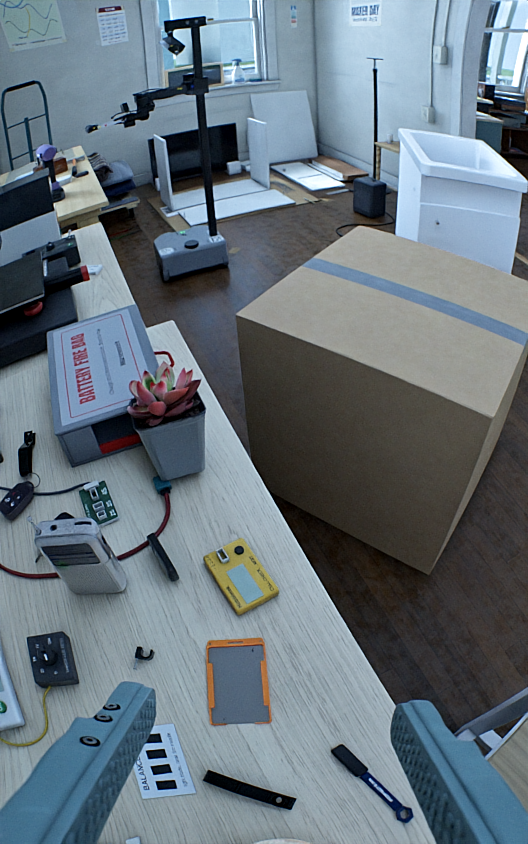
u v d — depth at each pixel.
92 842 0.069
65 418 0.617
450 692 1.049
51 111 2.929
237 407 1.812
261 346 1.152
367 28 2.668
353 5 2.658
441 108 2.523
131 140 3.445
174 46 1.587
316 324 1.096
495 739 0.820
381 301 1.153
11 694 0.398
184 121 3.511
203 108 1.978
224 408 1.812
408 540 1.263
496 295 1.169
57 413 0.625
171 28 1.551
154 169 3.487
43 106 2.863
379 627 1.211
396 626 1.208
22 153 3.066
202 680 0.444
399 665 1.127
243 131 3.778
